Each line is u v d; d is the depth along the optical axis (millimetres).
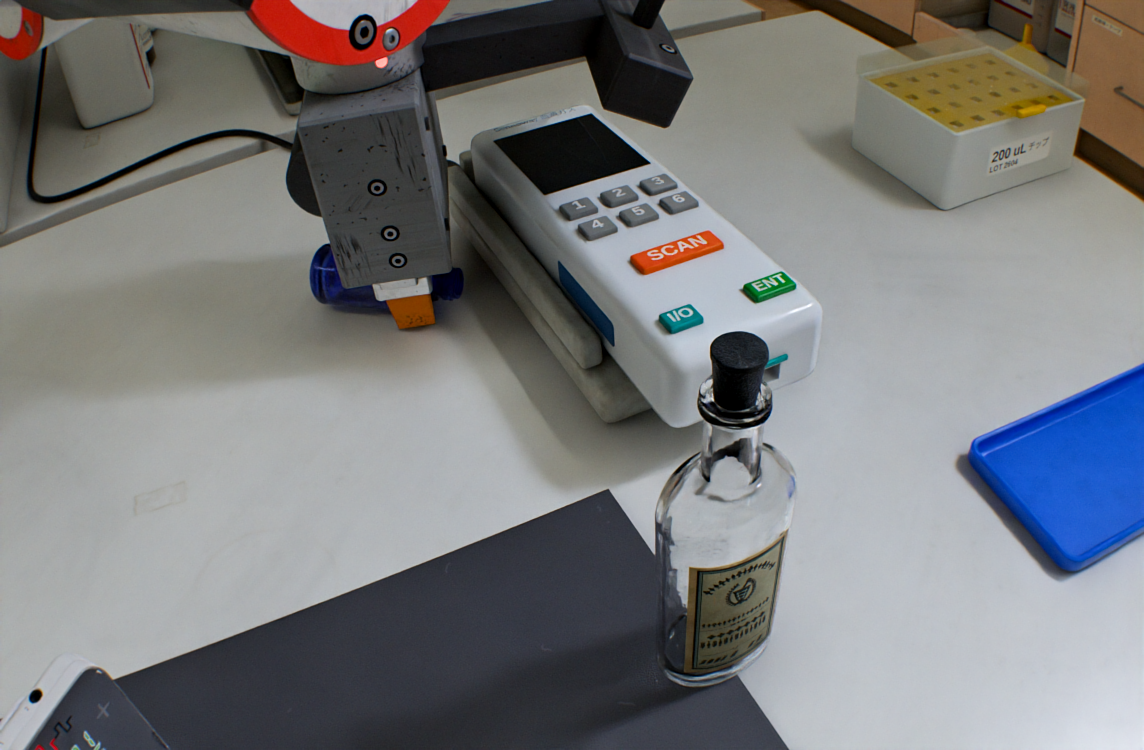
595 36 391
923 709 307
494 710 319
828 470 392
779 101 642
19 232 618
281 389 458
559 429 423
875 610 339
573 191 448
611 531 373
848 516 373
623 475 400
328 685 330
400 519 392
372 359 469
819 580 352
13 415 462
